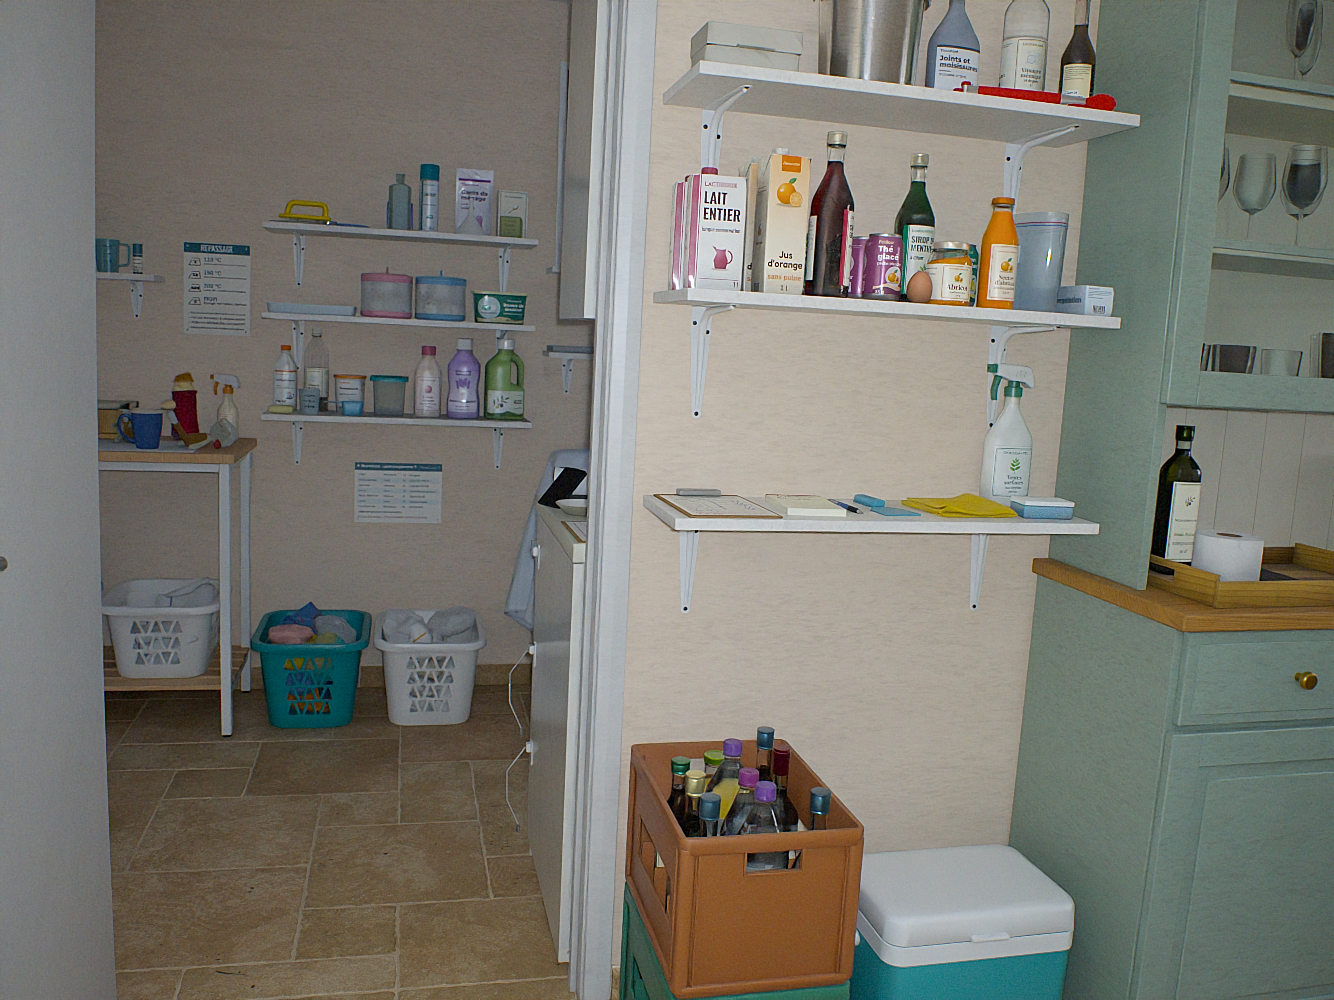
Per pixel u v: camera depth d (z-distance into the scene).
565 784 2.145
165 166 3.512
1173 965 1.875
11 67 1.281
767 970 1.718
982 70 2.016
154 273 3.552
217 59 3.499
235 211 3.581
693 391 1.978
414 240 3.646
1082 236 2.091
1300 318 2.236
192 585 3.654
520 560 3.744
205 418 3.656
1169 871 1.831
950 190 2.036
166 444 3.362
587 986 2.096
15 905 1.340
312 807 2.910
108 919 1.844
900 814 2.210
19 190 1.329
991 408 2.116
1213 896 1.866
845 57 1.768
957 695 2.199
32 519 1.412
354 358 3.738
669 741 2.071
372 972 2.177
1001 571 2.180
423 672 3.527
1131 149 1.947
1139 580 1.916
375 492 3.819
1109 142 2.010
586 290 2.011
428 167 3.629
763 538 2.053
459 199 3.711
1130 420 1.943
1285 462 2.280
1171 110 1.842
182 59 3.475
